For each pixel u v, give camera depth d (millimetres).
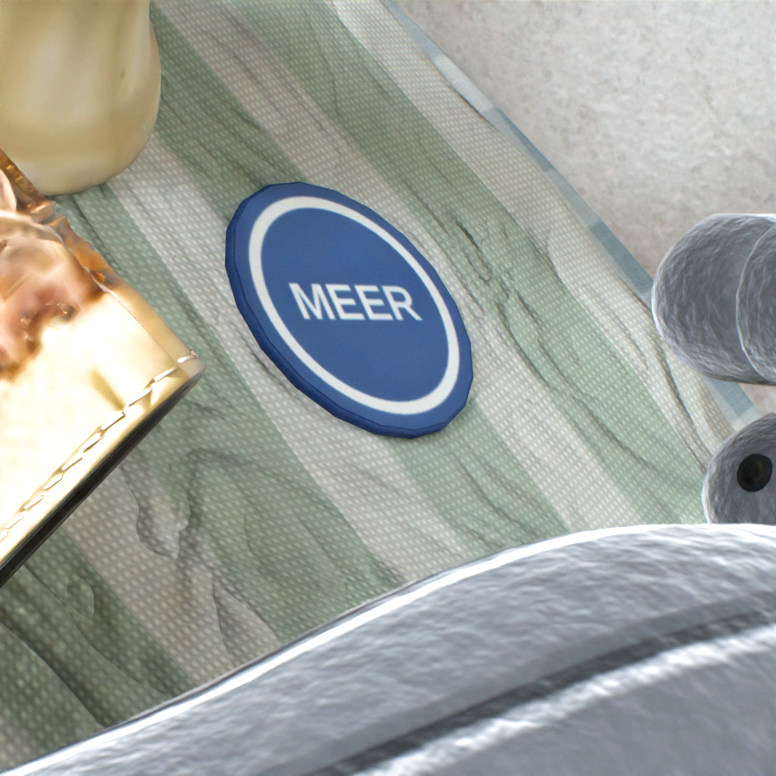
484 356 314
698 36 390
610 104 410
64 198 269
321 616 254
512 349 321
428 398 293
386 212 320
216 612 242
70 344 121
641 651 52
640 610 53
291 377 277
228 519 254
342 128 327
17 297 122
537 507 300
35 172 260
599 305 346
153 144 289
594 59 408
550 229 350
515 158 355
